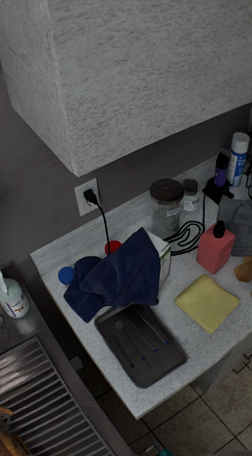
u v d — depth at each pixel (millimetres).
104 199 1068
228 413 1548
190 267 1079
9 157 777
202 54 499
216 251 972
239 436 1453
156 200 1054
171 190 1066
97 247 1151
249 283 1025
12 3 403
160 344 920
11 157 780
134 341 931
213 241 977
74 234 1061
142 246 948
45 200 930
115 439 739
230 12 465
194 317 959
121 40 407
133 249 944
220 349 897
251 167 1279
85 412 789
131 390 842
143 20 402
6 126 720
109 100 463
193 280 1048
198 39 474
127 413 1598
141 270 925
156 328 952
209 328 931
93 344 933
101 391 1683
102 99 456
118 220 1144
